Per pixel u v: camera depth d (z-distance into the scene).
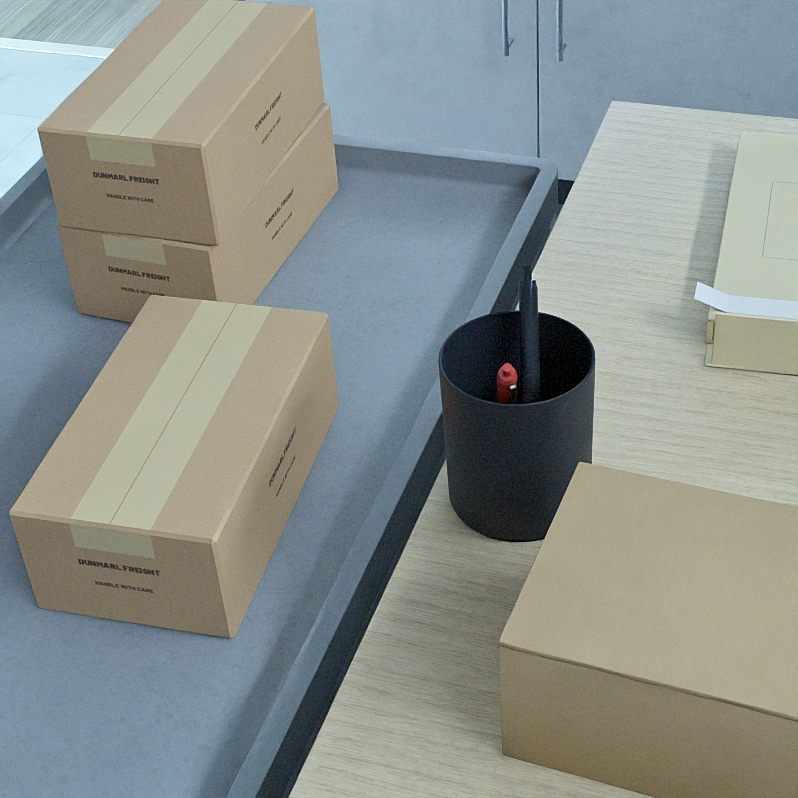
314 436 0.979
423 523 0.840
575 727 0.681
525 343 0.809
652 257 1.026
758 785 0.658
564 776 0.703
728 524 0.711
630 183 1.101
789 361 0.912
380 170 1.257
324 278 1.149
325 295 1.132
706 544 0.702
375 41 2.579
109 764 0.808
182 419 0.903
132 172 1.027
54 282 1.170
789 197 1.035
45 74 3.303
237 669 0.854
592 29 2.435
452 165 1.231
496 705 0.738
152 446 0.885
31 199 1.243
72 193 1.056
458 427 0.790
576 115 2.542
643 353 0.945
